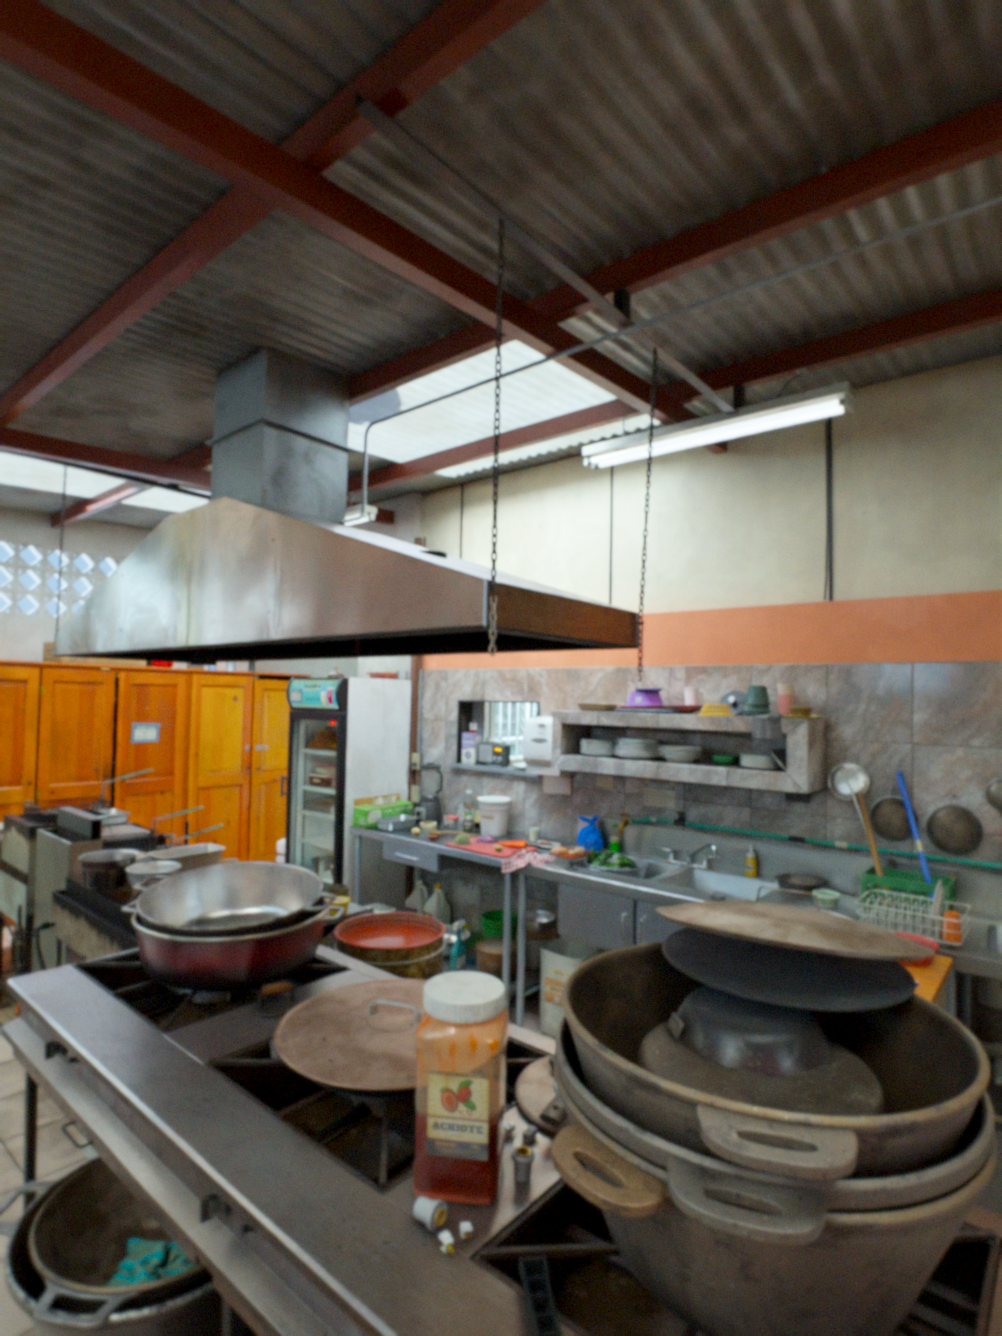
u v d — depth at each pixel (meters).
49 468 4.459
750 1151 0.756
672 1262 0.899
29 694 5.063
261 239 2.113
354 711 4.625
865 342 2.669
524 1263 1.046
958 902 2.855
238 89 1.556
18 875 3.526
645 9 1.381
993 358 2.920
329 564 2.172
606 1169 0.889
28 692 5.058
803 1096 1.005
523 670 4.419
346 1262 1.073
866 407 3.241
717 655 3.608
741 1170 0.814
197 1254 1.267
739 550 3.610
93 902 2.881
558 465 4.389
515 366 3.056
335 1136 1.496
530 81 1.542
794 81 1.541
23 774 5.028
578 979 1.234
